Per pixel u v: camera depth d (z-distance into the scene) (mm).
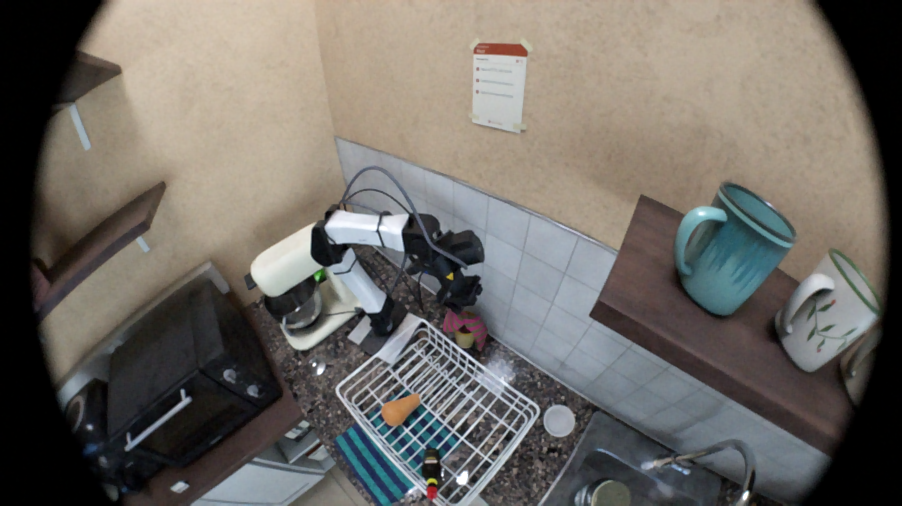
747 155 184
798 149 128
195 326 452
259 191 753
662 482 397
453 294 568
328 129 862
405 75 503
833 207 107
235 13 404
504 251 574
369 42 514
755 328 138
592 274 437
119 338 378
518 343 731
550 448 535
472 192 548
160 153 424
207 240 650
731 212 126
